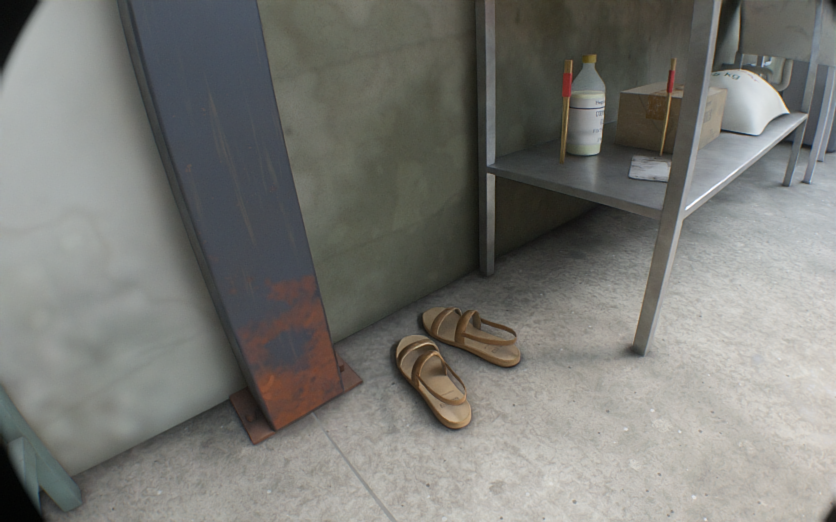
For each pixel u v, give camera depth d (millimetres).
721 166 889
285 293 636
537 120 1126
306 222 781
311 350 706
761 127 1141
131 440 687
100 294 587
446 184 985
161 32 417
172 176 517
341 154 781
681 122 613
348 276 889
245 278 585
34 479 453
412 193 926
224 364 767
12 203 471
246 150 527
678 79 1646
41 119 465
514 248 1263
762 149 1004
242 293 590
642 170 875
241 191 541
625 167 909
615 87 1334
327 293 869
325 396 763
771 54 1565
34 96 450
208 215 523
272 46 633
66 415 598
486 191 1016
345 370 841
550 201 1304
